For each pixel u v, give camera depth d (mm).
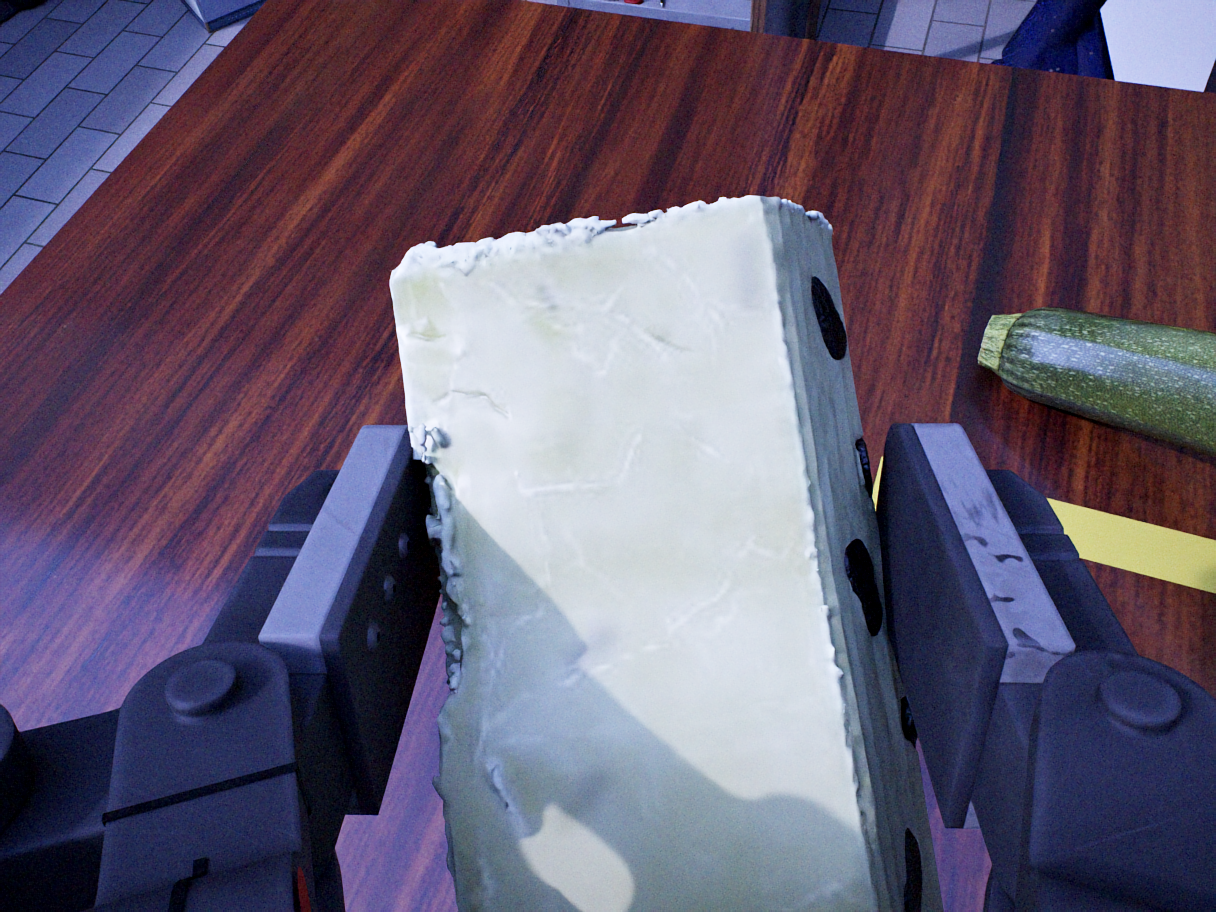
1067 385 397
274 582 93
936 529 91
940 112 544
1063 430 422
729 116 555
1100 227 487
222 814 65
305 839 65
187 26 2145
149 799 66
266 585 93
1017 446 419
